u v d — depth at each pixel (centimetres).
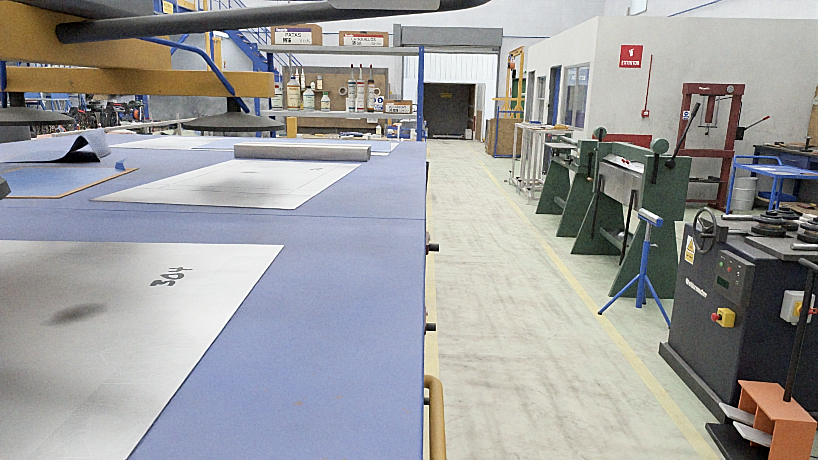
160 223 63.8
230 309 38.9
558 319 392.1
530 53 1281.8
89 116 831.0
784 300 253.1
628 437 257.7
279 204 75.0
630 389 300.1
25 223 62.4
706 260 293.9
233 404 27.5
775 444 230.6
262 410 27.1
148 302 39.9
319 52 377.6
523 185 877.2
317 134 795.3
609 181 498.7
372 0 66.6
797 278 252.0
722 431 258.7
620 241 498.0
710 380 286.2
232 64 1838.4
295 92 383.3
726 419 266.4
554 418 271.5
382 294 43.0
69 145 144.3
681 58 782.9
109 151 128.0
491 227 659.4
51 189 81.9
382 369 31.3
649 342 358.4
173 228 61.7
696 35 775.1
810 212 696.9
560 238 615.5
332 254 53.2
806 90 786.5
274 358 32.3
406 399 28.3
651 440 255.8
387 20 1787.9
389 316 38.8
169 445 24.3
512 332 368.9
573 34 905.6
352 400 28.1
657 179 414.4
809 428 227.0
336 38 1806.8
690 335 308.8
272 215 69.1
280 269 48.4
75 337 34.1
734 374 264.9
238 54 1830.2
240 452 23.9
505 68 1808.6
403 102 376.2
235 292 42.2
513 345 349.8
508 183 990.5
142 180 92.8
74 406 26.8
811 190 789.2
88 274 45.5
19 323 35.9
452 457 240.7
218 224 63.9
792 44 773.1
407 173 107.7
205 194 81.0
